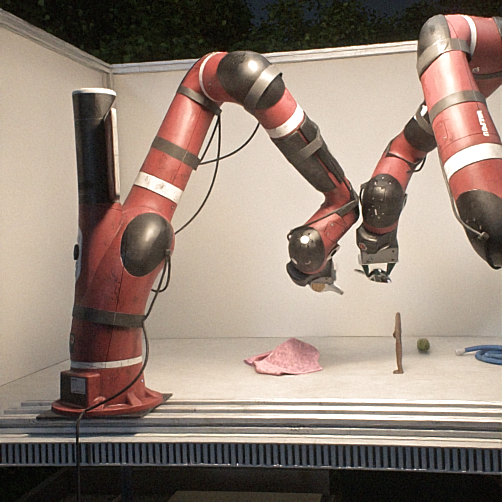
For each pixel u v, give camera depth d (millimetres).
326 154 1841
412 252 2730
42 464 1562
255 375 2120
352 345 2578
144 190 1821
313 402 1646
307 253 1919
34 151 2355
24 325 2265
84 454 1547
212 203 2849
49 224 2429
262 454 1485
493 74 1690
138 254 1598
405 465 1441
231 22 7565
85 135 1613
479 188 1461
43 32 2376
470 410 1530
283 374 2120
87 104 1608
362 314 2769
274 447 1480
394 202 1913
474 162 1480
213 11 7121
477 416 1522
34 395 1989
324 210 1951
